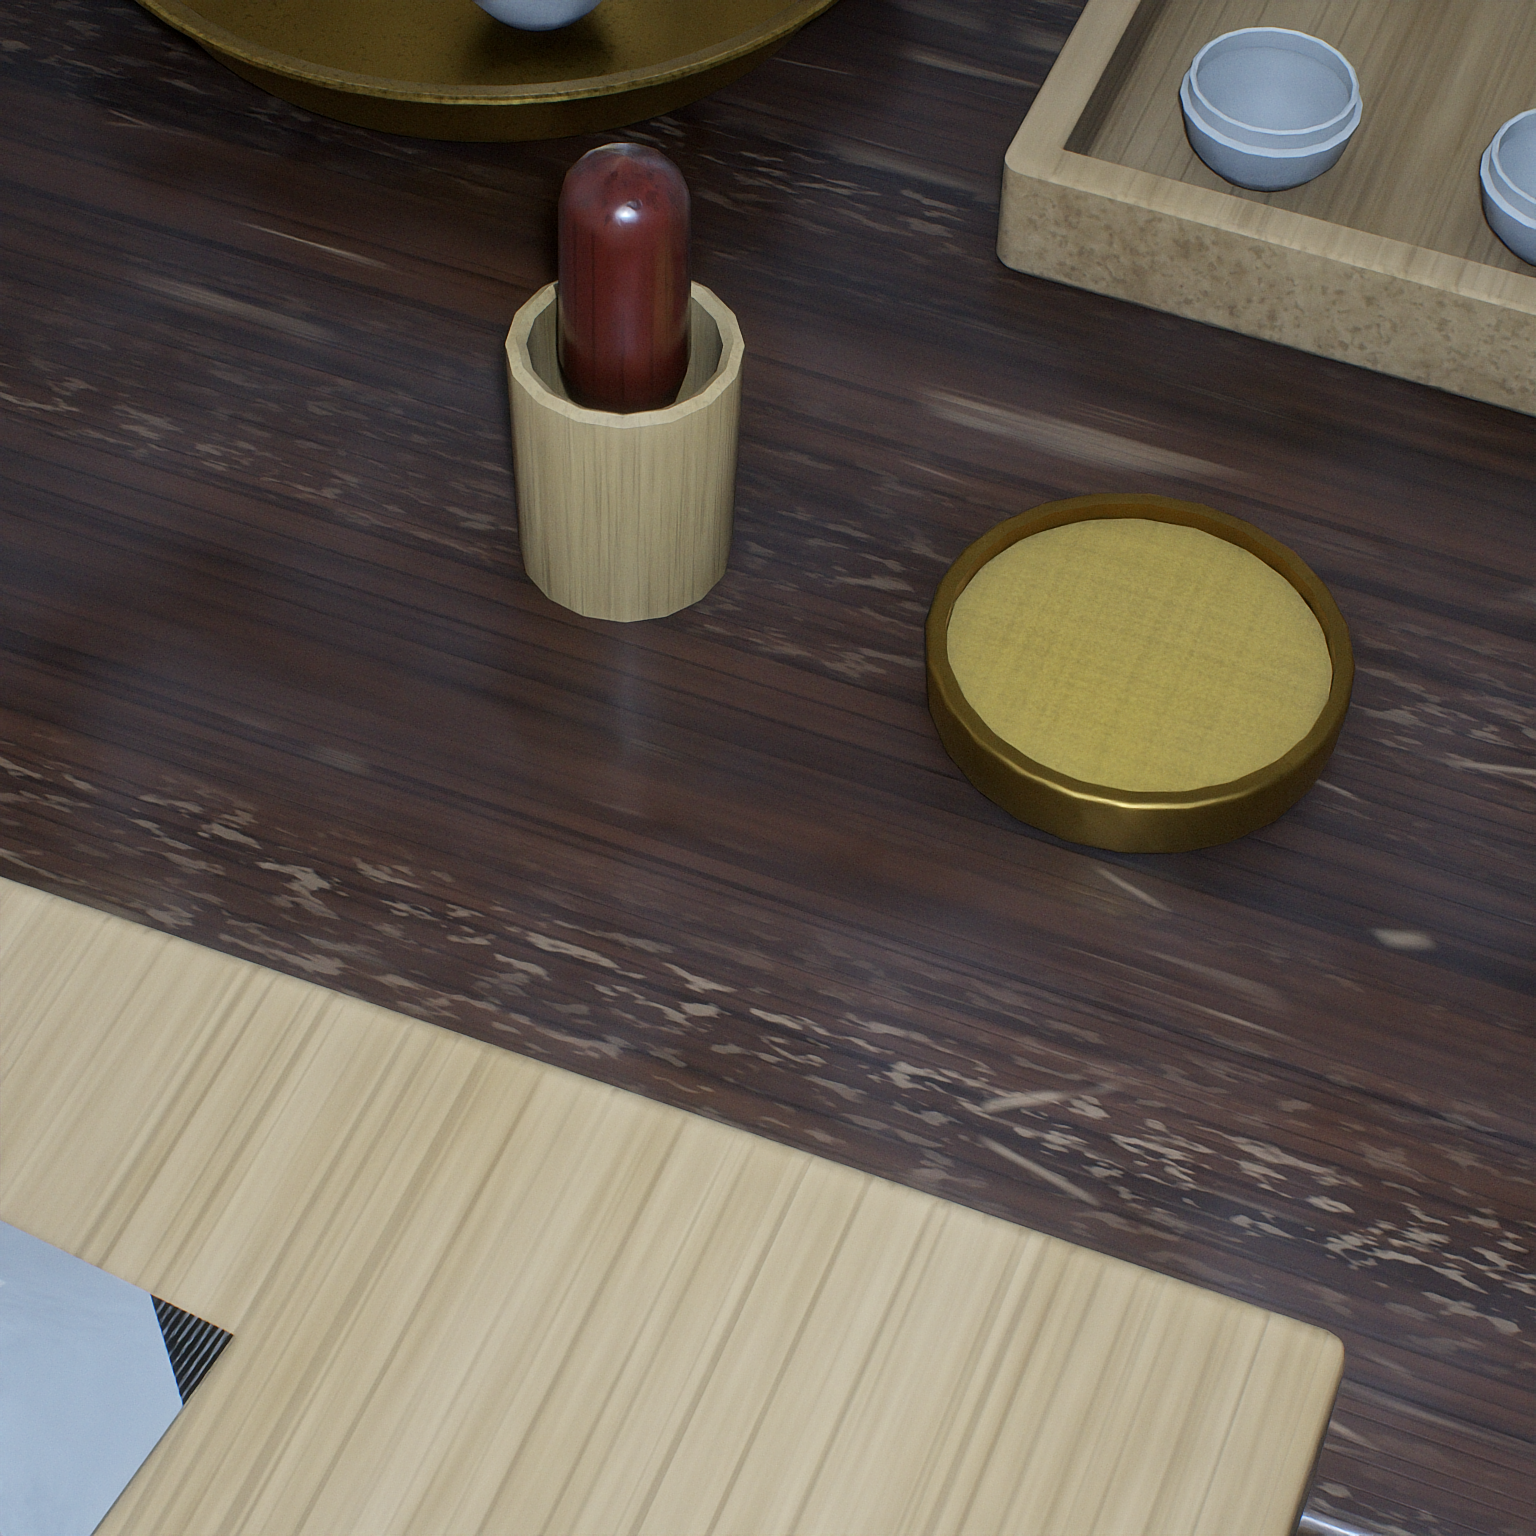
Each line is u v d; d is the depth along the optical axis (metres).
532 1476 0.381
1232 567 0.529
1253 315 0.570
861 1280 0.398
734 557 0.540
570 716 0.518
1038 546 0.531
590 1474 0.381
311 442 0.553
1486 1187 0.469
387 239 0.584
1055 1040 0.483
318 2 0.619
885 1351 0.392
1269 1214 0.466
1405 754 0.518
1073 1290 0.398
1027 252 0.578
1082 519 0.534
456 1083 0.414
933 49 0.621
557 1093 0.413
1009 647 0.517
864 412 0.561
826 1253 0.400
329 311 0.573
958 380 0.567
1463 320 0.555
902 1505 0.380
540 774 0.511
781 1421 0.386
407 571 0.536
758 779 0.511
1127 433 0.560
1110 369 0.569
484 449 0.553
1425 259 0.555
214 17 0.615
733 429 0.516
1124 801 0.495
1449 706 0.524
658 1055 0.479
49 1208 0.401
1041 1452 0.385
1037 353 0.571
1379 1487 0.440
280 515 0.543
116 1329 0.388
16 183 0.591
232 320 0.571
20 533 0.539
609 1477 0.381
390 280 0.578
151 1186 0.403
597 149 0.490
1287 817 0.510
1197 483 0.553
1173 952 0.493
